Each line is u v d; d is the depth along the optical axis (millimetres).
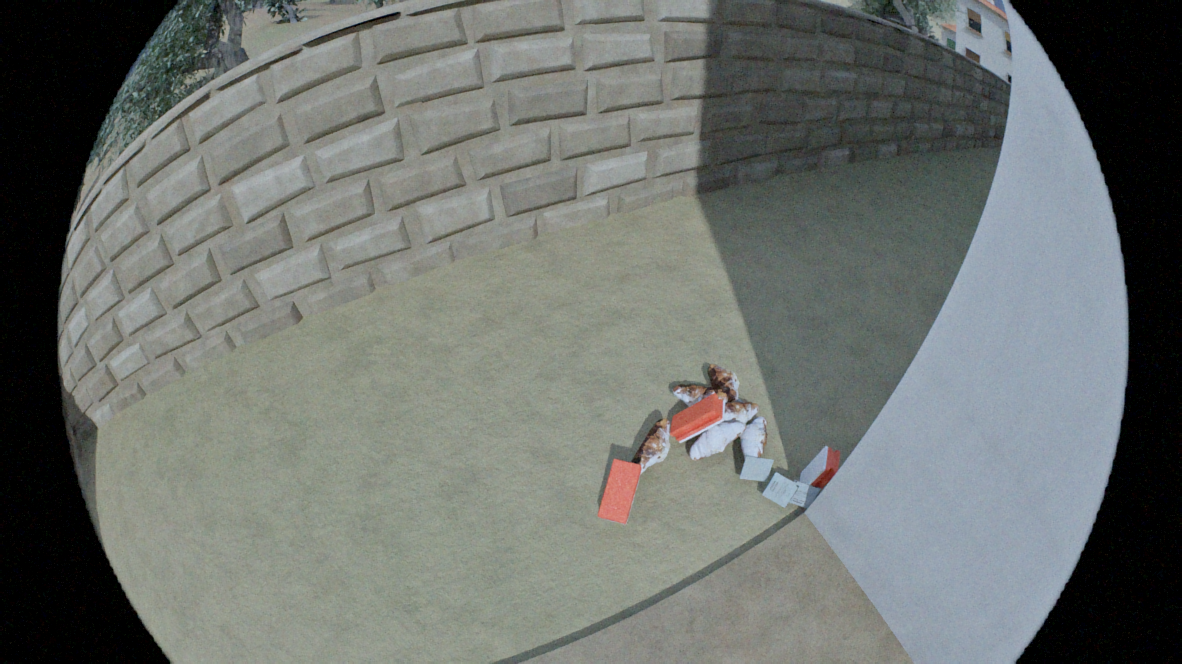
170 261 1193
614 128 1813
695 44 1679
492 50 1392
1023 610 362
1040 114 261
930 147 3025
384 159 1467
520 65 1463
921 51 2226
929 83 2517
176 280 1239
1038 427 406
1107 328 237
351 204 1509
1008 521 466
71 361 878
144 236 1054
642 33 1582
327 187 1440
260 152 1194
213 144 1071
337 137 1342
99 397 1136
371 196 1552
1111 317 223
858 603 869
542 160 1782
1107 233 195
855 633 813
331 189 1454
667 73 1757
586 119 1760
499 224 1910
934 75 2443
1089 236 248
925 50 2243
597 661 845
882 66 2211
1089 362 289
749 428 1188
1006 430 474
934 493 647
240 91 1006
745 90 1944
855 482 862
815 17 1769
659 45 1648
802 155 2448
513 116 1601
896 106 2499
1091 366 284
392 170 1533
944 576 623
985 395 511
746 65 1875
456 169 1639
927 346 610
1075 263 293
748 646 842
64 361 787
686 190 2225
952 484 601
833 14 1808
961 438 572
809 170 2522
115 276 1013
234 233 1327
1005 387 469
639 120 1854
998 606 451
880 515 802
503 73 1458
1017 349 436
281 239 1438
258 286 1513
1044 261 354
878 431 767
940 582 634
